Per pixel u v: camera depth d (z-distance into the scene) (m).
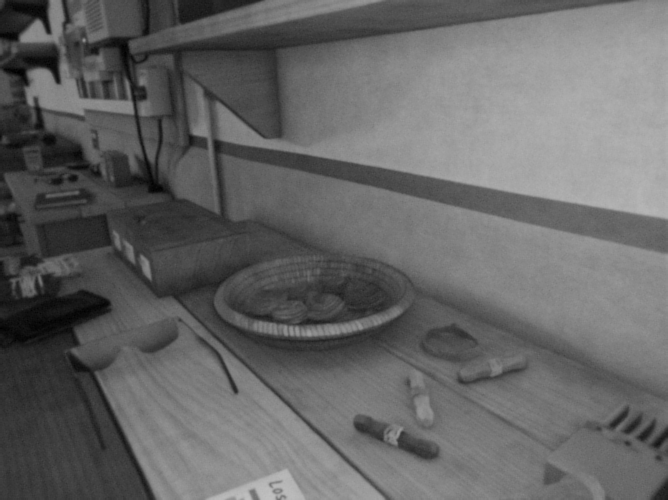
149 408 0.537
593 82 0.530
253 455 0.464
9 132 3.537
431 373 0.582
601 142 0.536
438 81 0.700
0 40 5.091
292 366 0.605
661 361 0.531
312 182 1.018
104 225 1.689
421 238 0.792
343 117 0.892
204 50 0.945
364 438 0.480
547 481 0.413
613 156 0.529
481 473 0.433
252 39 0.750
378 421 0.482
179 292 0.828
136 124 1.729
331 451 0.465
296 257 0.835
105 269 0.950
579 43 0.534
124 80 1.913
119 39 1.558
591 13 0.518
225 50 0.967
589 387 0.543
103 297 0.773
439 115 0.711
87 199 1.741
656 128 0.491
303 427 0.499
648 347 0.539
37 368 0.622
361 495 0.415
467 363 0.597
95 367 0.608
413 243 0.809
